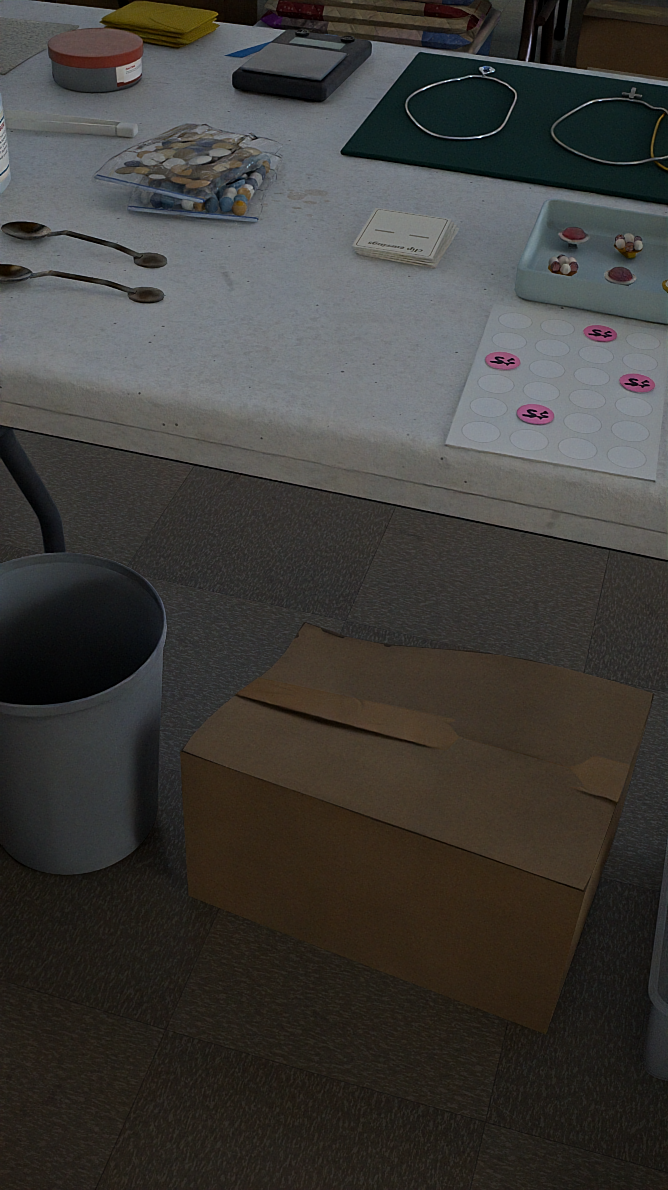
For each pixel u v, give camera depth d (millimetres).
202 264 773
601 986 1254
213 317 723
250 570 1722
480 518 656
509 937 1148
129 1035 1196
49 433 703
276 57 1012
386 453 643
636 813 1424
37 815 1258
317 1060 1184
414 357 697
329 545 1769
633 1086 1173
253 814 1192
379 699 1270
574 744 1197
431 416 653
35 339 698
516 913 1124
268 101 990
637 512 622
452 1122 1142
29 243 788
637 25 2688
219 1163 1105
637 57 2728
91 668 1389
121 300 735
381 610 1670
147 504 1826
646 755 1491
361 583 1710
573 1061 1191
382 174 888
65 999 1222
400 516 1825
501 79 1038
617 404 666
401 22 2387
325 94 982
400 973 1248
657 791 1450
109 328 710
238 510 1822
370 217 816
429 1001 1235
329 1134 1129
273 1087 1162
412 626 1648
